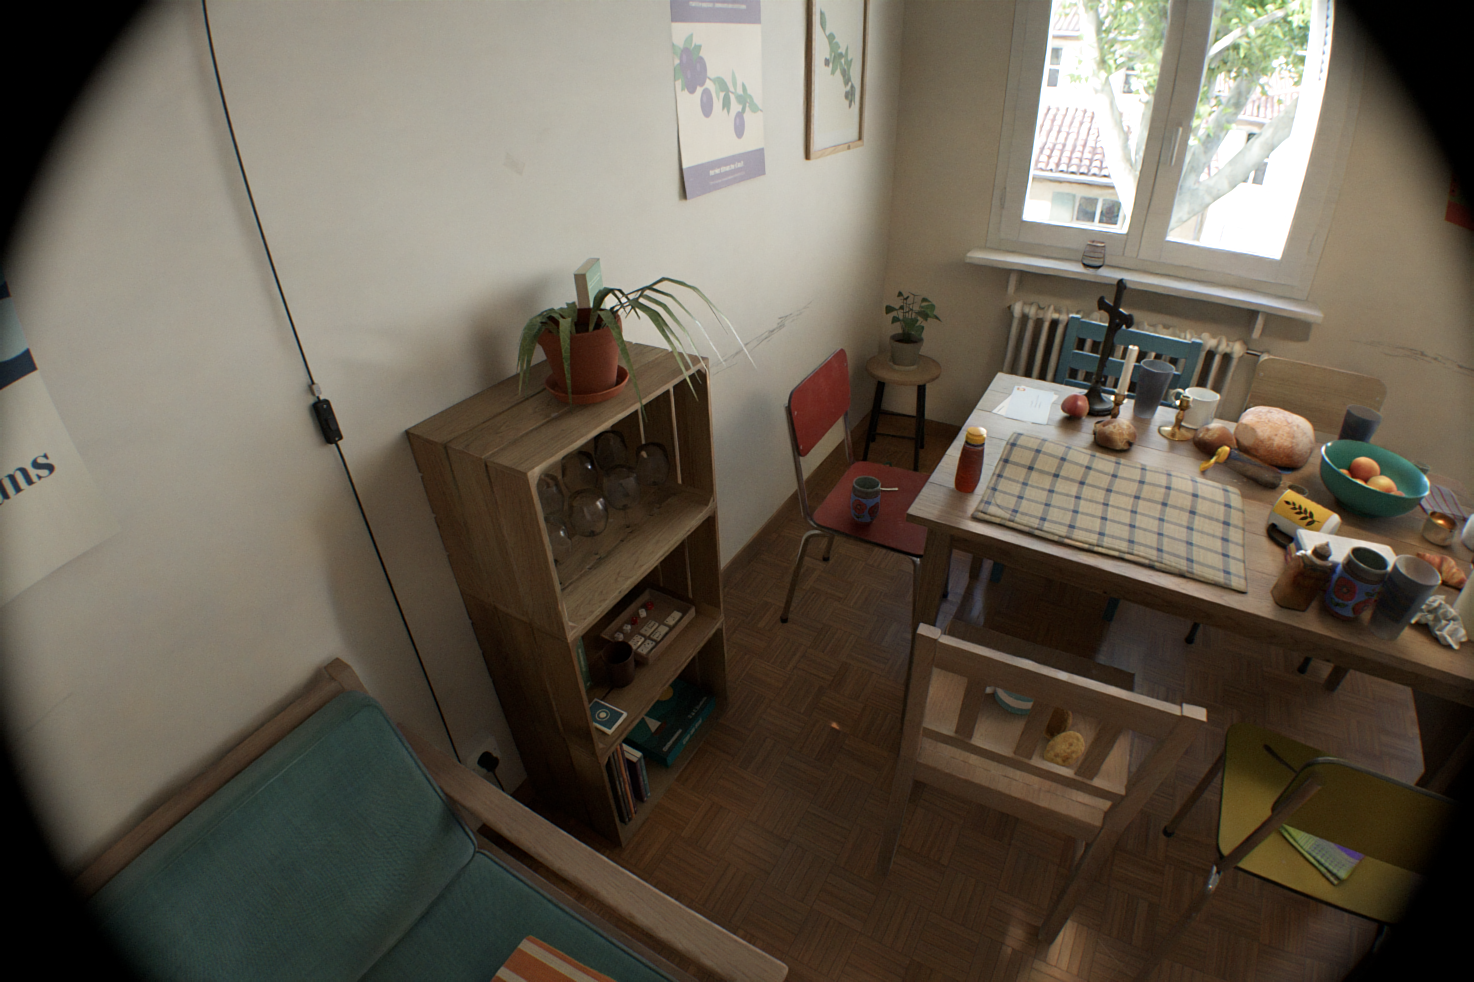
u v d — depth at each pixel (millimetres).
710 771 1781
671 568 1749
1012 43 2298
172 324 774
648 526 1467
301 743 939
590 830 1645
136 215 699
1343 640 1096
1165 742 940
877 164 2592
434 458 1120
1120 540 1343
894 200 2818
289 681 1051
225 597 926
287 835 899
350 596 1118
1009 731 1335
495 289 1214
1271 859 1065
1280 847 1081
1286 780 1191
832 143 2200
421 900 1063
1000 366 2947
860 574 2427
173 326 776
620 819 1645
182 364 798
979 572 2364
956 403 3141
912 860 1561
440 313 1128
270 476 945
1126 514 1417
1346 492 1359
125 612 803
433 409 1170
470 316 1183
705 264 1772
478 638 1401
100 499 743
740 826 1649
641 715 1505
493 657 1410
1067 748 1232
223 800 856
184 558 860
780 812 1678
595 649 1655
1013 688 1021
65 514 709
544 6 1112
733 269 1898
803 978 1350
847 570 2447
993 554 1465
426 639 1292
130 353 739
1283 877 1034
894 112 2602
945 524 1421
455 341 1170
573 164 1287
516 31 1081
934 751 1306
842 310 2681
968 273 2817
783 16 1753
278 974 870
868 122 2415
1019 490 1503
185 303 781
